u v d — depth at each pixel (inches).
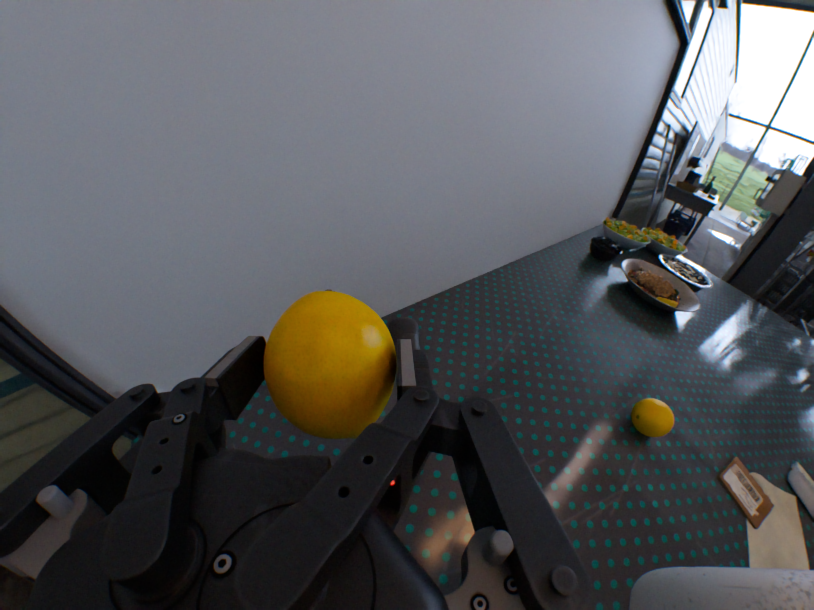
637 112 26.64
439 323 20.40
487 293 23.80
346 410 3.81
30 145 3.71
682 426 13.59
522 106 15.57
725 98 97.77
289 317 3.97
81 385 7.92
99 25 3.39
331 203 12.44
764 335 21.49
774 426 12.61
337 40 7.87
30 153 3.81
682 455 12.06
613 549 8.80
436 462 12.41
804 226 33.09
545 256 30.49
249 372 3.83
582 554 8.82
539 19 11.58
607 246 29.40
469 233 20.85
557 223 30.34
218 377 3.03
